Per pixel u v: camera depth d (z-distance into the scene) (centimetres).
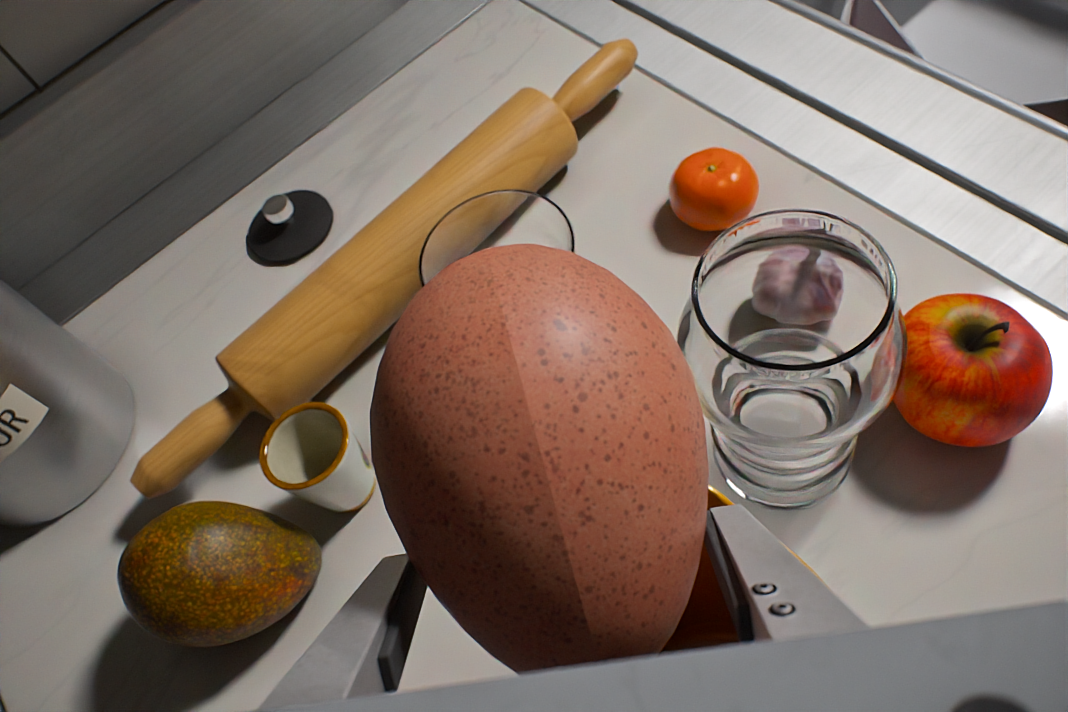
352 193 60.4
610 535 12.3
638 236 52.7
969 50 88.3
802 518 41.6
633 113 58.2
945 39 89.8
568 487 12.1
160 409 54.2
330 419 44.5
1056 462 40.3
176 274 60.1
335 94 66.4
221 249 60.4
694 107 57.2
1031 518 39.3
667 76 59.3
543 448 12.1
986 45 88.1
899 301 46.5
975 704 6.7
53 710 45.3
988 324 38.1
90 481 51.2
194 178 65.0
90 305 60.5
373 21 69.3
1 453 45.8
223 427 48.4
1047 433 41.1
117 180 63.0
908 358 38.9
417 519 13.0
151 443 52.9
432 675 41.8
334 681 11.5
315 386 49.5
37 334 47.1
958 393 37.3
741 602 12.4
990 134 50.7
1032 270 45.6
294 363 48.0
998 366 36.7
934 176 50.1
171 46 59.8
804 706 7.3
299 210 59.5
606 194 55.1
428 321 13.4
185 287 59.3
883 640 7.9
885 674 7.5
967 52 88.2
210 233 61.5
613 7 64.3
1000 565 38.6
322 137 64.2
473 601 12.9
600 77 55.4
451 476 12.4
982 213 48.1
